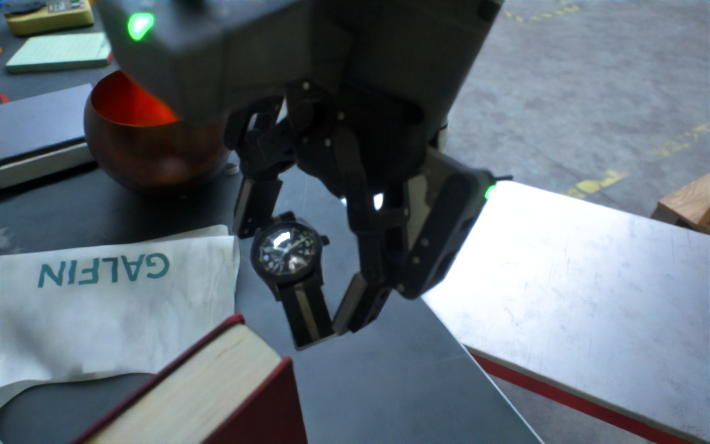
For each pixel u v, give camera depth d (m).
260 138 0.219
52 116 0.667
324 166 0.204
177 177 0.527
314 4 0.161
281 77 0.126
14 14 0.998
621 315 0.634
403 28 0.149
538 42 3.188
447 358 0.434
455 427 0.387
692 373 0.571
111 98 0.592
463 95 2.626
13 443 0.377
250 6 0.113
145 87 0.122
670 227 0.763
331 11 0.155
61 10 1.021
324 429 0.386
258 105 0.233
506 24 3.438
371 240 0.193
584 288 0.669
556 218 0.780
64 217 0.579
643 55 3.028
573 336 0.610
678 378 0.566
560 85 2.716
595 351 0.593
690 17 3.544
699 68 2.884
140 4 0.111
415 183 0.658
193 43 0.101
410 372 0.424
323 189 0.620
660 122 2.409
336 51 0.150
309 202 0.600
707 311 0.639
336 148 0.187
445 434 0.383
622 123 2.402
